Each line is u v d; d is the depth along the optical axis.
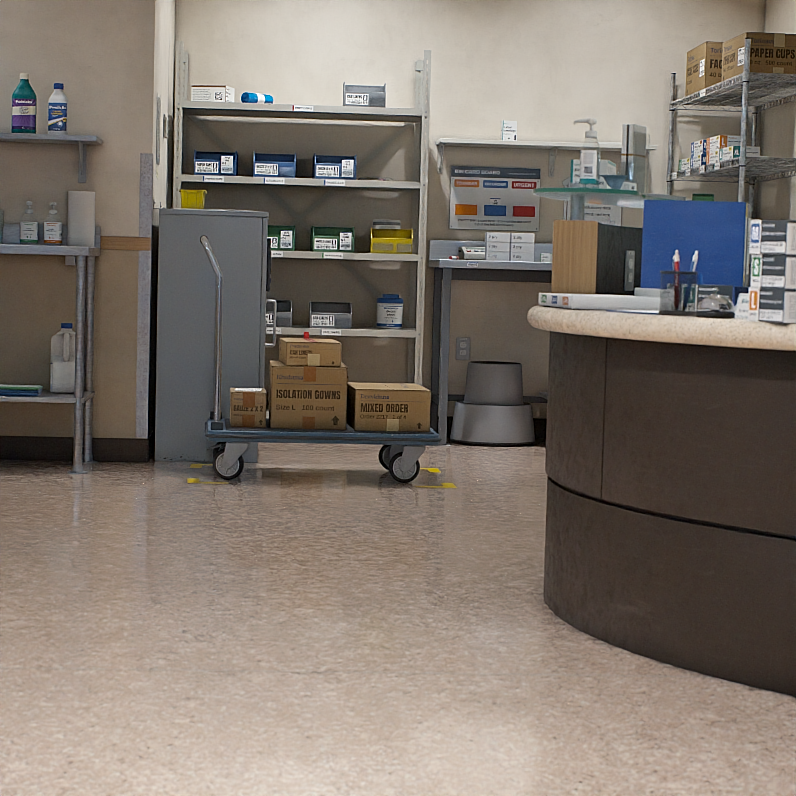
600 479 4.338
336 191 9.527
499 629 4.452
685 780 3.160
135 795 2.980
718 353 3.944
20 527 5.923
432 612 4.649
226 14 9.424
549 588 4.751
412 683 3.844
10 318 7.880
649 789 3.099
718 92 8.936
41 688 3.705
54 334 7.897
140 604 4.646
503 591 4.985
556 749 3.342
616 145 9.370
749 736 3.477
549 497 4.796
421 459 8.408
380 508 6.644
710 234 4.908
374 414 7.434
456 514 6.538
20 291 7.874
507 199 9.580
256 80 9.458
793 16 9.080
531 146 9.428
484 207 9.553
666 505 4.090
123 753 3.232
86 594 4.765
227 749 3.279
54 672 3.853
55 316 7.892
